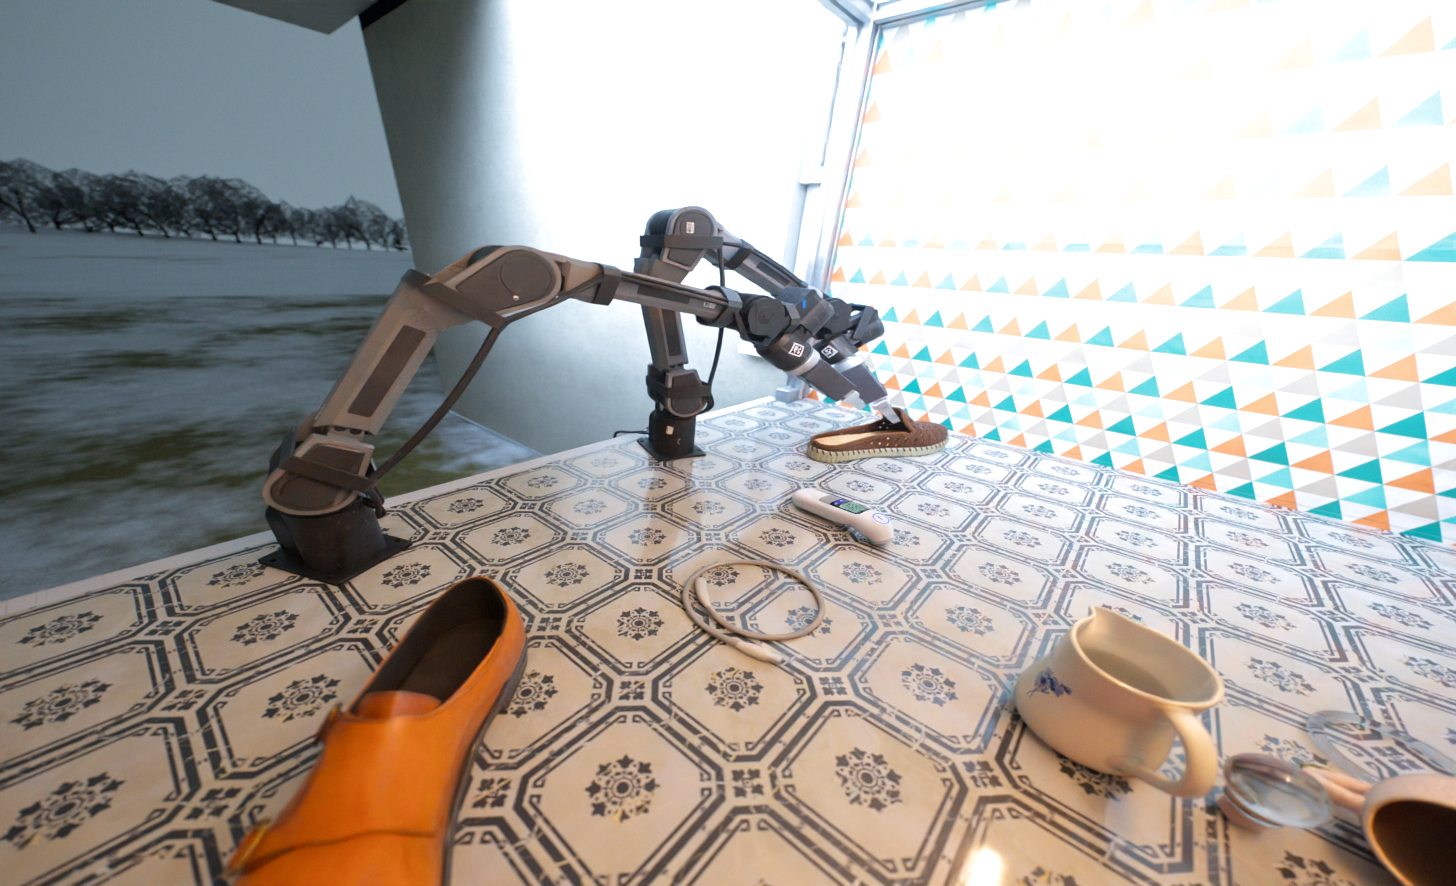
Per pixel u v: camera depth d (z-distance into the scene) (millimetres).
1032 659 399
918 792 293
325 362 4366
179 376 3710
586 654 381
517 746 307
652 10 1284
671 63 1304
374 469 438
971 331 879
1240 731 344
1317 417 653
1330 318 616
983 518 626
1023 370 850
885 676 375
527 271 408
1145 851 269
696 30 1228
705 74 1255
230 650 367
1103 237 722
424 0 1862
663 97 1357
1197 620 456
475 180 2080
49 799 266
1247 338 667
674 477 696
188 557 474
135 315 6255
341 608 415
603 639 397
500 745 308
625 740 315
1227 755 326
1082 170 710
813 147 1163
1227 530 628
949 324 898
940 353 926
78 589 424
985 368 887
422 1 1872
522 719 325
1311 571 546
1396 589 521
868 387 797
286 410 3100
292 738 305
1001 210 787
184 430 2703
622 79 1421
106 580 437
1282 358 654
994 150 765
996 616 447
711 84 1254
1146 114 651
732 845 261
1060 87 693
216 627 388
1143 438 779
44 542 1686
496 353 2525
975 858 261
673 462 747
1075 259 752
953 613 448
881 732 329
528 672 362
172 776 280
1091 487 737
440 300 392
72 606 402
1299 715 360
